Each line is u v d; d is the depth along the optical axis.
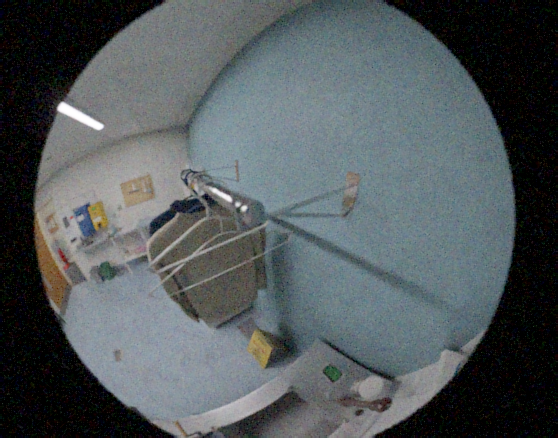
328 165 0.350
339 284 0.431
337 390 0.258
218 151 0.912
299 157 0.416
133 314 1.006
